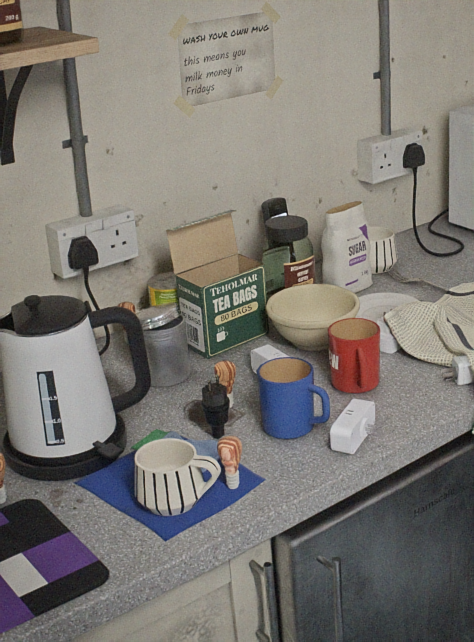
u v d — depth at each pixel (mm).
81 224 1628
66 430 1329
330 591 1386
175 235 1668
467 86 2245
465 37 2200
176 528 1235
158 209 1777
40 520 1249
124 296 1775
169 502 1239
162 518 1255
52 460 1336
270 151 1915
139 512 1268
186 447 1297
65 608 1093
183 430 1459
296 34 1884
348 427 1378
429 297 1879
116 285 1758
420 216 2249
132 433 1452
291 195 1978
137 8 1645
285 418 1412
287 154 1945
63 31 1466
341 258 1863
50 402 1313
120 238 1685
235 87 1821
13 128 1524
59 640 1084
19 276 1624
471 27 2205
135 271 1777
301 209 2005
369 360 1530
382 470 1392
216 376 1414
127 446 1419
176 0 1691
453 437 1485
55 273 1651
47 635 1071
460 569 1598
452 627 1632
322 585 1371
